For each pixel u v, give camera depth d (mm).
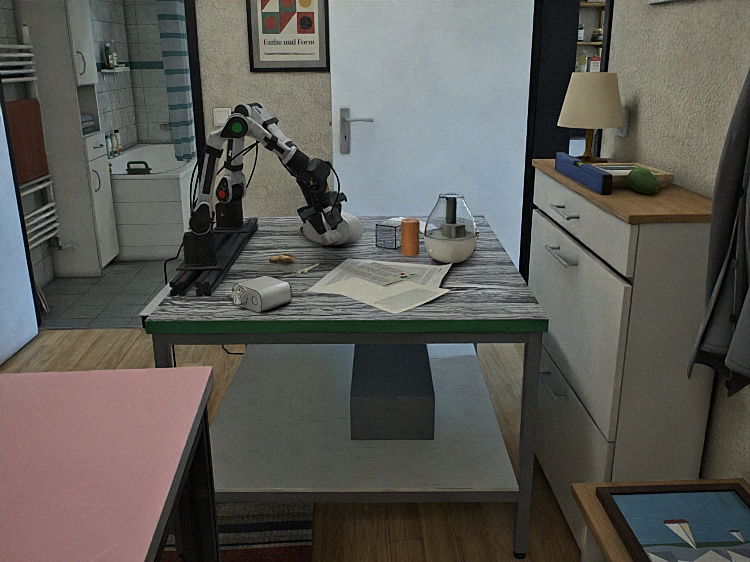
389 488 1859
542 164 2139
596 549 1502
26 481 707
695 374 1604
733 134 1181
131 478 710
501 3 3032
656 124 1918
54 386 909
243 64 3163
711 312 1296
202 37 3120
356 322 1704
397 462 1974
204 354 3254
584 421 1814
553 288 2070
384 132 3135
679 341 1577
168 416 832
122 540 620
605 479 1682
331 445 2062
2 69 3764
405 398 2045
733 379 1290
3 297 3162
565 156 1950
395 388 2092
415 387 2098
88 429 804
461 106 3144
